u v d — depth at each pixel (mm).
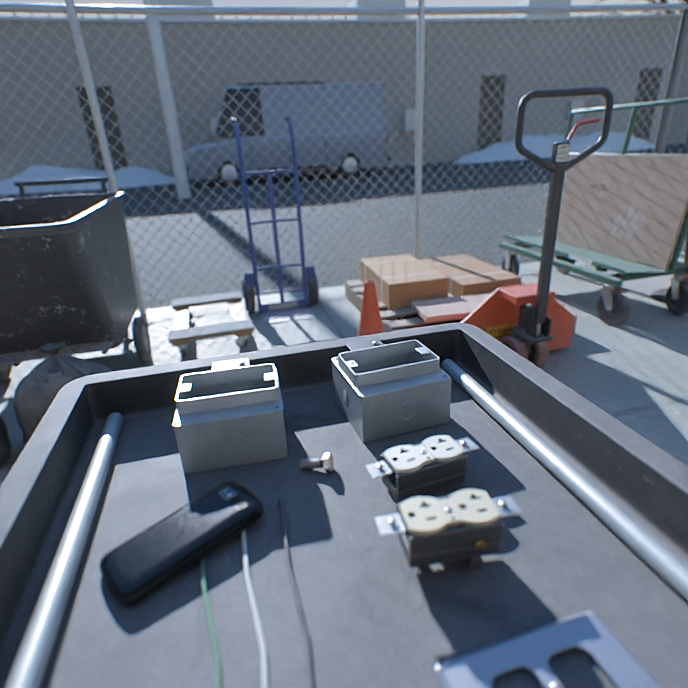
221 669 297
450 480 427
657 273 2744
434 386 508
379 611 327
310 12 3010
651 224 2851
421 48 3237
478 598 332
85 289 2060
